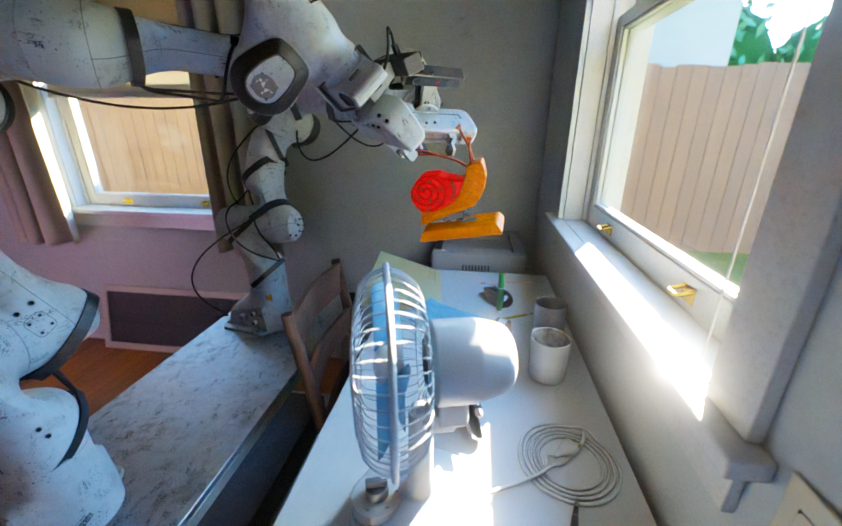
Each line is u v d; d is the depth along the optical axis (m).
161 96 1.799
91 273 2.207
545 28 1.505
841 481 0.293
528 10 1.491
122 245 2.112
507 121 1.641
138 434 0.804
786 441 0.344
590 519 0.531
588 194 1.197
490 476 0.594
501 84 1.594
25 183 1.859
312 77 0.554
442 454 0.610
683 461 0.502
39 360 0.534
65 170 1.995
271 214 1.089
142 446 0.774
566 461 0.614
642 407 0.626
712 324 0.427
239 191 1.791
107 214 2.005
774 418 0.359
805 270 0.315
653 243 0.774
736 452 0.362
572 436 0.667
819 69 0.311
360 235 1.911
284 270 1.198
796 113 0.332
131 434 0.804
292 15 0.496
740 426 0.379
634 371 0.628
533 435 0.673
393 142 0.625
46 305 0.541
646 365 0.524
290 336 0.777
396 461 0.348
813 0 0.318
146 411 0.868
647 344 0.538
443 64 1.595
